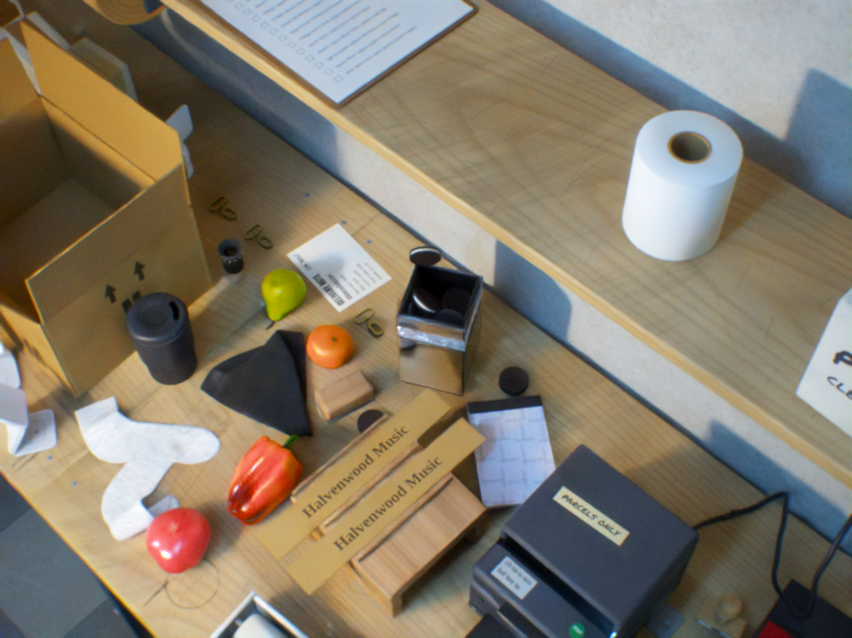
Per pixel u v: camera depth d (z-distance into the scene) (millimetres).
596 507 1417
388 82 1232
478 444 1551
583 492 1429
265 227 1889
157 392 1710
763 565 1537
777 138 1189
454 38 1271
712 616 1481
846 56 1064
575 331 1726
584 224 1115
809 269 1079
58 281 1511
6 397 1595
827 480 1501
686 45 1200
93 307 1614
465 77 1235
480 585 1422
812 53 1090
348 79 1229
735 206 1125
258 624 1440
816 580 1379
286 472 1548
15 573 2511
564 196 1136
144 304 1638
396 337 1759
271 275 1748
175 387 1714
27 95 1784
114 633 2430
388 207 1912
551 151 1171
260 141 2001
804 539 1558
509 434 1645
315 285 1817
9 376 1719
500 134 1186
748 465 1614
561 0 1294
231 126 2023
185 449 1648
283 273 1747
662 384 1644
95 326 1641
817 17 1060
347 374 1722
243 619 1484
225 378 1681
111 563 1554
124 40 2156
